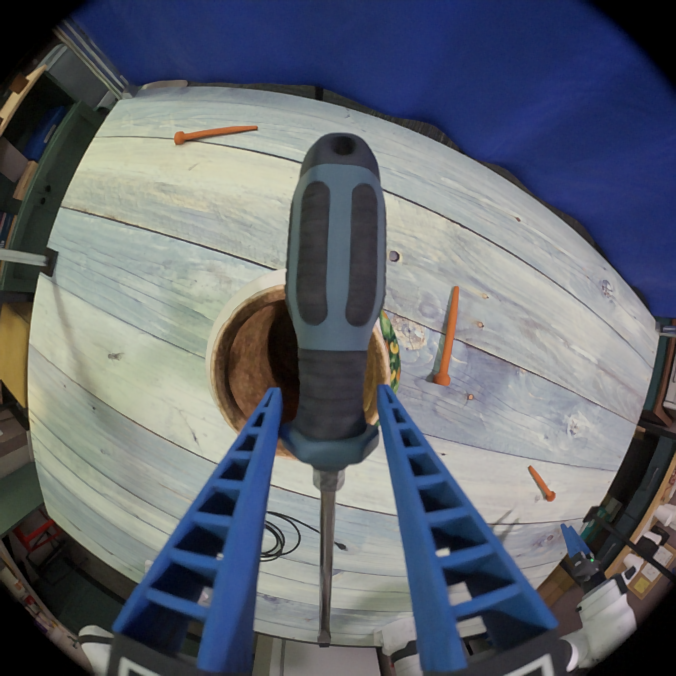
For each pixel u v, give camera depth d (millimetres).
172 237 401
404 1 146
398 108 378
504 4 95
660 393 660
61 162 622
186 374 418
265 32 245
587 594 164
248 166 400
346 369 81
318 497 443
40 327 390
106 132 368
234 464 65
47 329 393
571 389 458
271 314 254
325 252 75
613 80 94
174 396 419
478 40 177
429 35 196
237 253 410
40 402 401
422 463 67
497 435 453
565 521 495
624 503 820
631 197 254
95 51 168
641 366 476
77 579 1027
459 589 488
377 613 480
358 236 75
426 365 436
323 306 77
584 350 454
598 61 84
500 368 444
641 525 455
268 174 403
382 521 453
